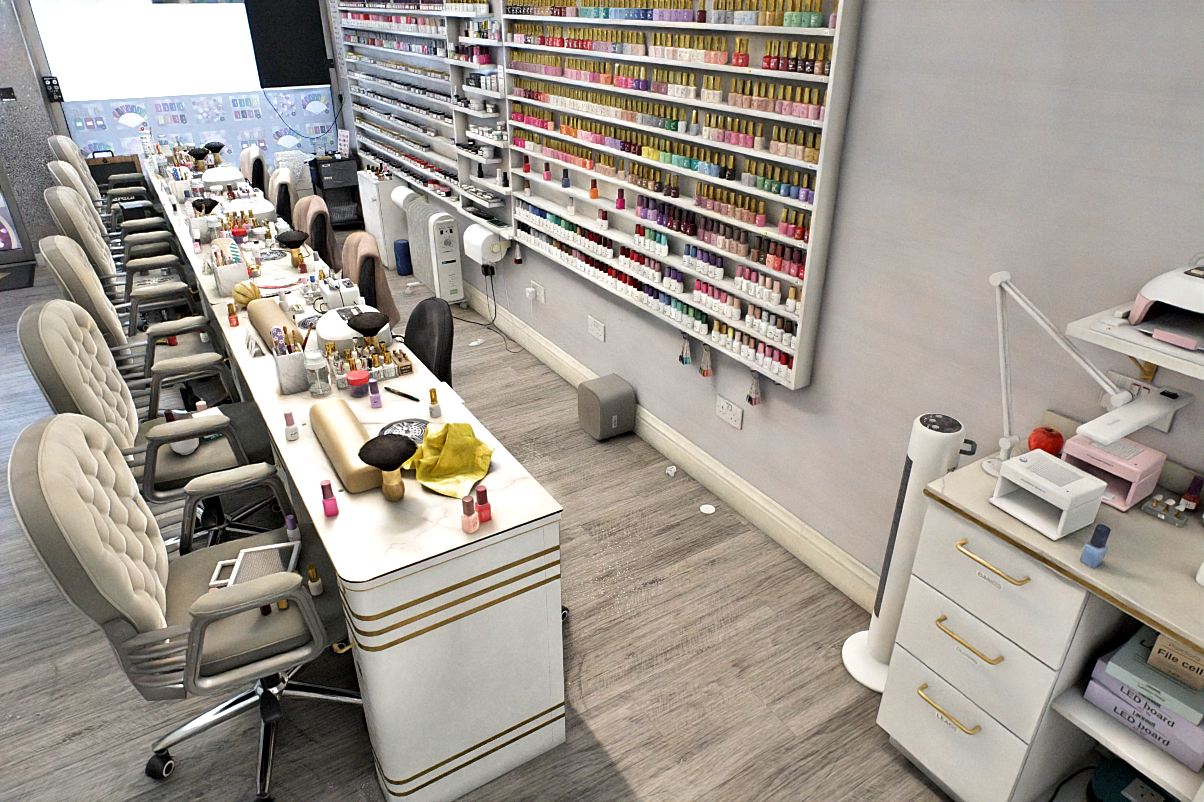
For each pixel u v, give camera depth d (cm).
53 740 209.4
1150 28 148.9
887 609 218.2
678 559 276.4
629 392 344.3
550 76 331.6
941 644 175.7
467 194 436.6
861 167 214.3
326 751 206.4
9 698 221.9
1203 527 153.4
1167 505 155.3
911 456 197.9
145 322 463.7
